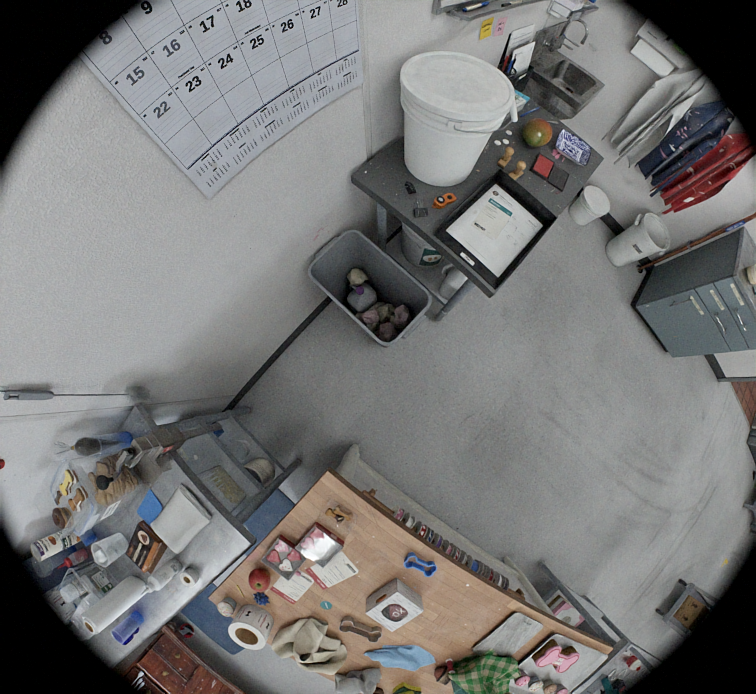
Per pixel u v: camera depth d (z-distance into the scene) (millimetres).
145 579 662
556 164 850
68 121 188
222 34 251
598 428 1611
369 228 1333
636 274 1736
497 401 1635
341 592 665
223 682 1124
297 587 665
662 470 1566
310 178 732
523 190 777
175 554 681
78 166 244
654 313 1491
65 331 393
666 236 1338
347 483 725
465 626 648
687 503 1524
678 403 1624
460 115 510
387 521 693
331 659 613
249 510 893
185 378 950
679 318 1322
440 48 596
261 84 377
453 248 802
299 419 1621
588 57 925
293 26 312
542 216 802
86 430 600
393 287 1290
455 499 1569
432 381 1647
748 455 1550
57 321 364
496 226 808
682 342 1405
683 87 641
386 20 417
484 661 590
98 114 217
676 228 1288
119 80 200
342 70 468
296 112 491
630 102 962
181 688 870
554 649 580
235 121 405
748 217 773
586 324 1689
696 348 1318
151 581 546
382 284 1376
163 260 528
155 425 759
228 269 751
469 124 546
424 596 664
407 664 603
